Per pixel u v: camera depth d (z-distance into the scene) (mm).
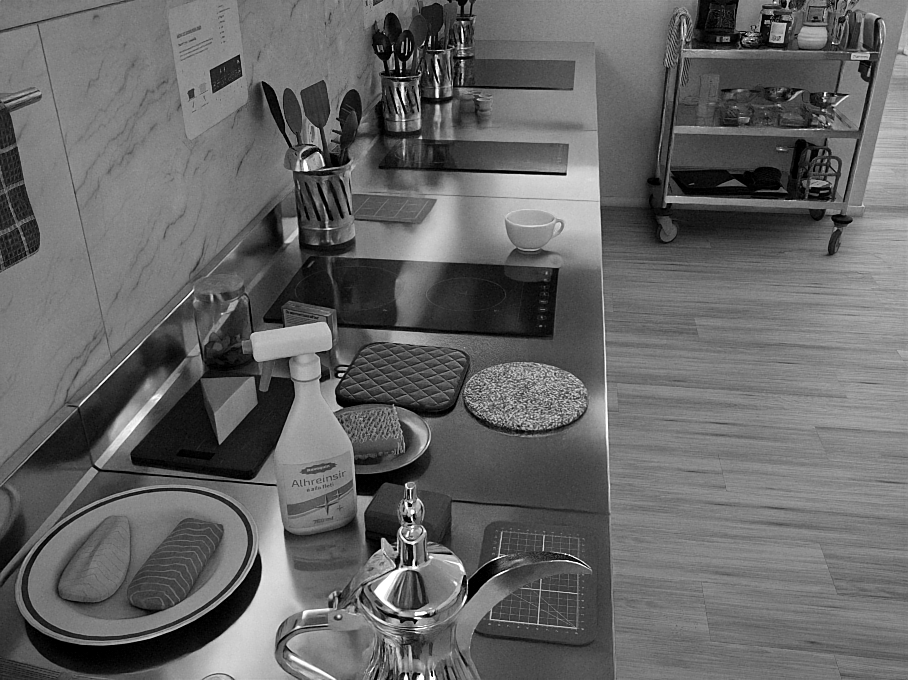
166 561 938
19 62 969
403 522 643
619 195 4656
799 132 3827
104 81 1146
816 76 4233
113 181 1184
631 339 3299
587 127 2751
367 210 2044
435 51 3017
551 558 694
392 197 2129
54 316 1066
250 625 894
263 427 1210
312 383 938
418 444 1156
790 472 2543
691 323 3417
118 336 1223
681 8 3866
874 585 2129
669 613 2051
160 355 1305
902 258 4000
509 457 1156
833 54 3658
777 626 2013
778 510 2388
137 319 1275
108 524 1007
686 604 2077
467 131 2715
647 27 4239
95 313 1159
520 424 1209
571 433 1206
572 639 871
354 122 1691
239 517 1018
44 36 1011
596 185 2213
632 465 2578
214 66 1484
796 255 4041
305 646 869
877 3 4046
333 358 1404
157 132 1300
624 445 2671
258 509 1062
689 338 3303
